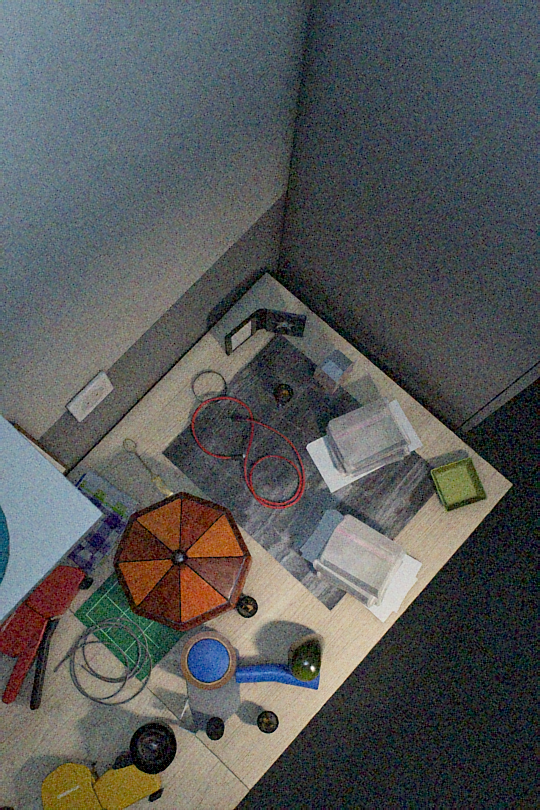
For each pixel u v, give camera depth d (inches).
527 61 27.55
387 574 50.12
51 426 45.87
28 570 29.95
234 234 47.12
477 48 28.76
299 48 36.11
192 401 55.86
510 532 89.02
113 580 53.11
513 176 32.63
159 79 28.82
